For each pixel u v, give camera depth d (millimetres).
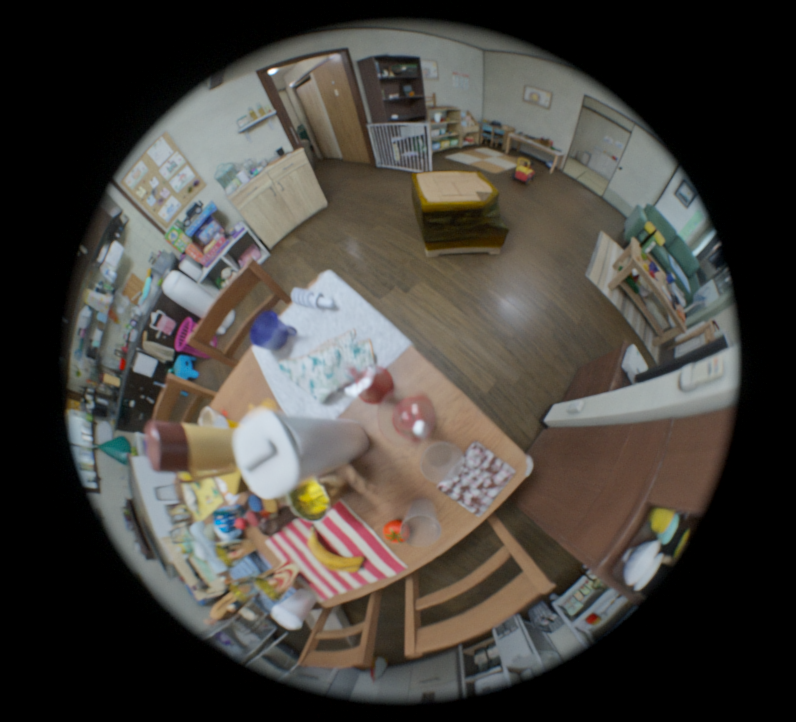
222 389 523
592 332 1071
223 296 519
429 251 1345
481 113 1775
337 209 1811
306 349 507
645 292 855
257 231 1463
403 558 328
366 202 1774
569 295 1178
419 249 1444
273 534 367
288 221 1650
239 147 773
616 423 420
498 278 1286
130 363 775
